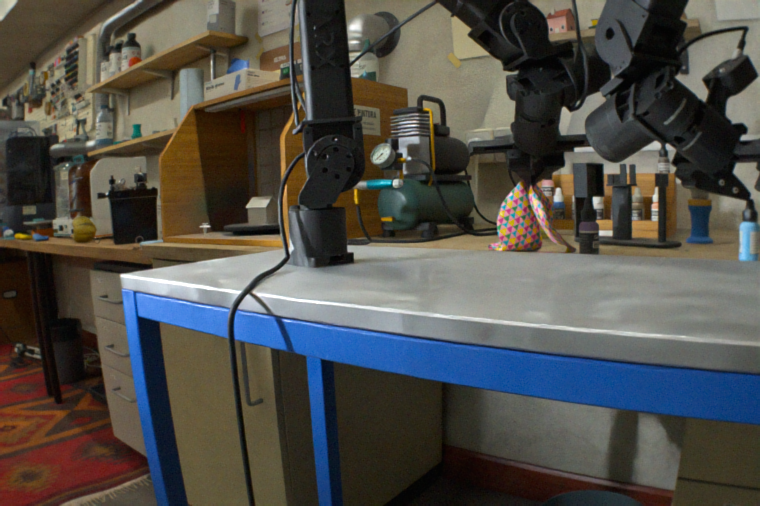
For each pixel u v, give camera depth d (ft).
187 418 3.978
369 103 3.724
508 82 2.287
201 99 6.308
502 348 0.995
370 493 4.086
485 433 4.783
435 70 4.663
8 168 9.608
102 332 5.348
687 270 1.392
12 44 9.556
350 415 3.851
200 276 1.691
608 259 1.690
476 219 4.611
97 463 5.245
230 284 1.513
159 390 1.846
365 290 1.345
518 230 2.444
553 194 3.562
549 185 3.544
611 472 4.056
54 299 10.503
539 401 4.423
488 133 4.277
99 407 6.877
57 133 9.970
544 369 0.936
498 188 4.449
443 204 3.273
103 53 8.022
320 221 1.801
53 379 6.854
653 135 1.510
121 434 5.451
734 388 0.732
